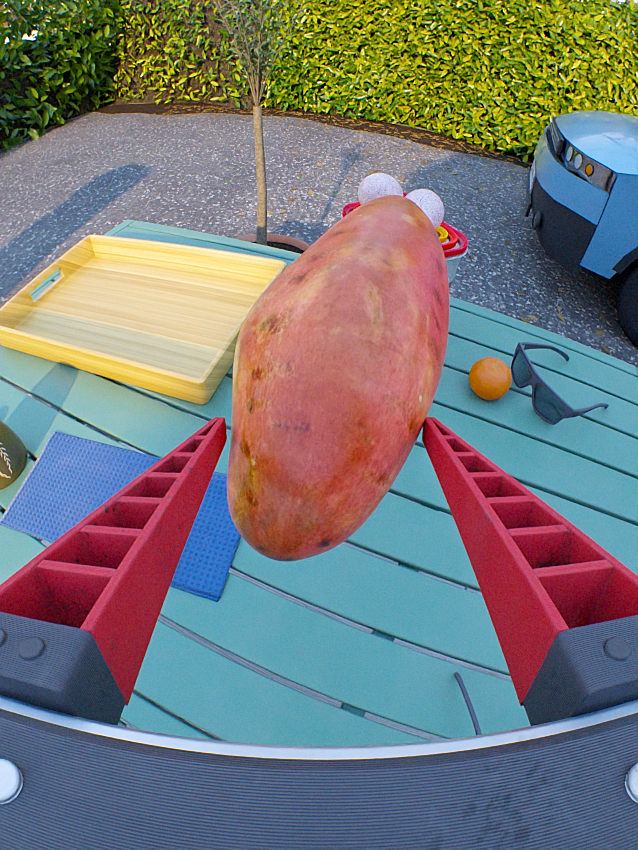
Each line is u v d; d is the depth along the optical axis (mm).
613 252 1644
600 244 1660
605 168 1451
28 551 429
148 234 895
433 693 365
